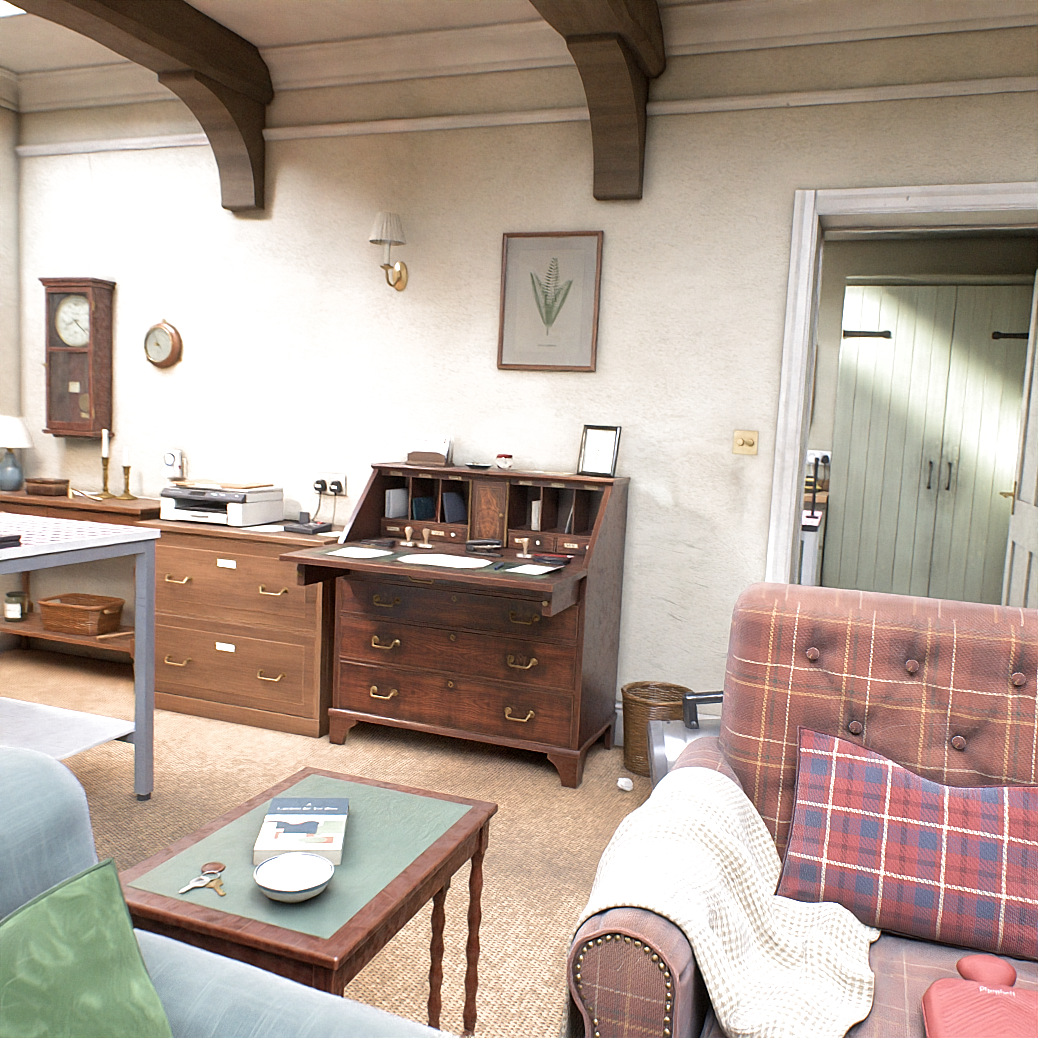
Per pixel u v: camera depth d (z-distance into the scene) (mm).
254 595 3695
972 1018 1269
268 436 4201
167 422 4385
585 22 3003
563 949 2273
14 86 4424
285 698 3685
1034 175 3097
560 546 3523
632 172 3474
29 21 3721
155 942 1097
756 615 1814
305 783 1759
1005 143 3118
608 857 1493
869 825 1597
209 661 3797
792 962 1426
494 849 2782
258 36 3797
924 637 1704
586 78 3296
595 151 3495
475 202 3773
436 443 3771
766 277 3414
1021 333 4979
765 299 3421
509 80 3682
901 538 5269
